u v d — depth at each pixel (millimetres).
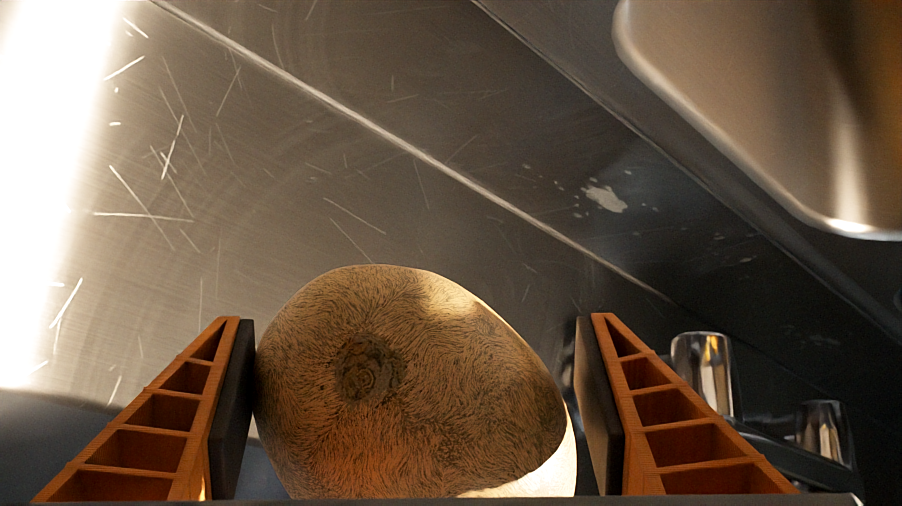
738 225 682
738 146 589
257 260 477
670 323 812
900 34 726
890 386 1060
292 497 172
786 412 980
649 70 512
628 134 568
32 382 380
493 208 640
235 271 466
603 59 496
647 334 778
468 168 606
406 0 456
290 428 166
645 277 771
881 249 716
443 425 158
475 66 505
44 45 407
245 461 494
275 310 481
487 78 515
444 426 158
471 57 498
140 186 432
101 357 404
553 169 607
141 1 448
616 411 158
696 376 652
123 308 416
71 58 415
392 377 161
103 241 413
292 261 495
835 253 722
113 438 149
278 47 490
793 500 96
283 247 492
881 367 995
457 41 485
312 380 164
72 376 393
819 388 1060
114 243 417
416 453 157
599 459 160
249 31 477
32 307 384
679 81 533
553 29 472
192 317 442
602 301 731
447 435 157
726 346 662
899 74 720
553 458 169
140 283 424
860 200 696
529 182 623
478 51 493
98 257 410
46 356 386
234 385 164
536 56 497
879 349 940
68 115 410
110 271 414
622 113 539
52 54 409
